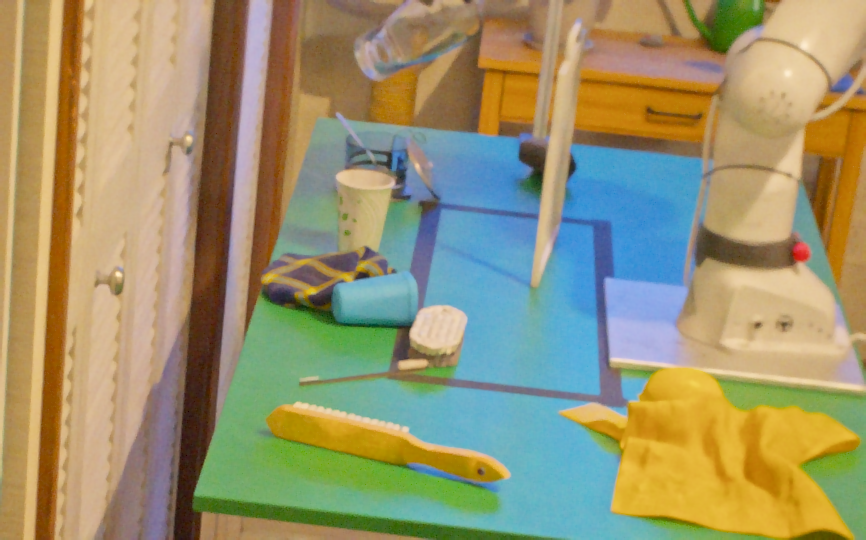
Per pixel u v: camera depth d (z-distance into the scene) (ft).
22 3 6.931
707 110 15.757
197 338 12.736
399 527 8.696
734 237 10.347
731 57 10.308
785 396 10.111
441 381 9.938
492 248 11.572
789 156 10.349
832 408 10.031
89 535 10.048
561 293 11.062
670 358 10.292
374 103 16.418
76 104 7.319
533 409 9.745
